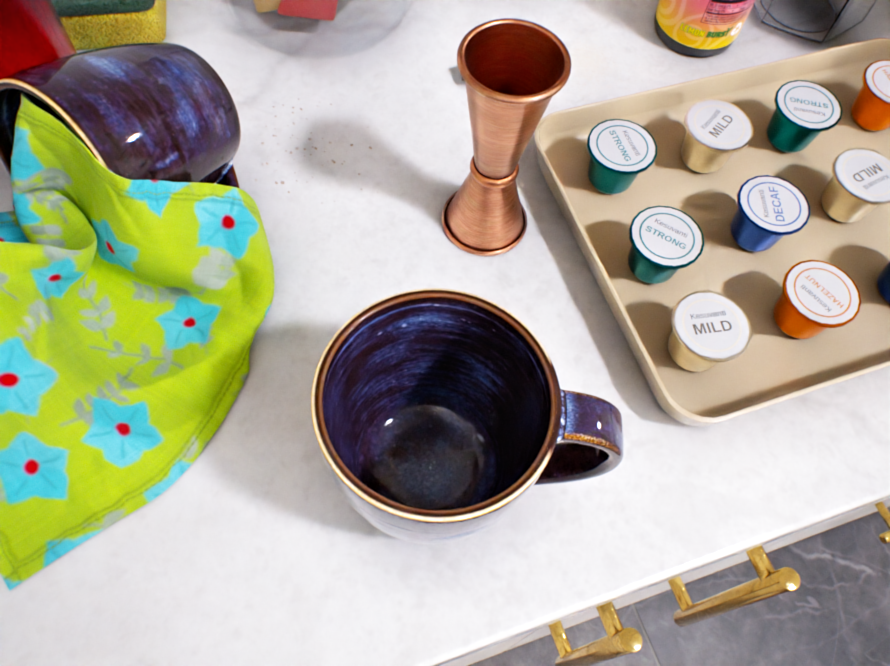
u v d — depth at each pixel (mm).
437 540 280
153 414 347
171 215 345
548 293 390
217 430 347
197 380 353
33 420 315
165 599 313
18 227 371
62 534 321
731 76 441
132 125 323
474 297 287
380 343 306
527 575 326
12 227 371
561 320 384
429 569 324
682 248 369
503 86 343
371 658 307
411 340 314
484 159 349
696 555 334
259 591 316
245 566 321
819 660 1151
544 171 412
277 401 355
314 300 381
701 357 343
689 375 371
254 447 344
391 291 386
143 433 340
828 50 453
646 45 477
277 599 315
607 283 370
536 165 428
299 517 331
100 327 362
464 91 451
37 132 316
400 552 327
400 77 453
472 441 346
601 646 413
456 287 389
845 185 393
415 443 344
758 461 355
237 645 307
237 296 368
